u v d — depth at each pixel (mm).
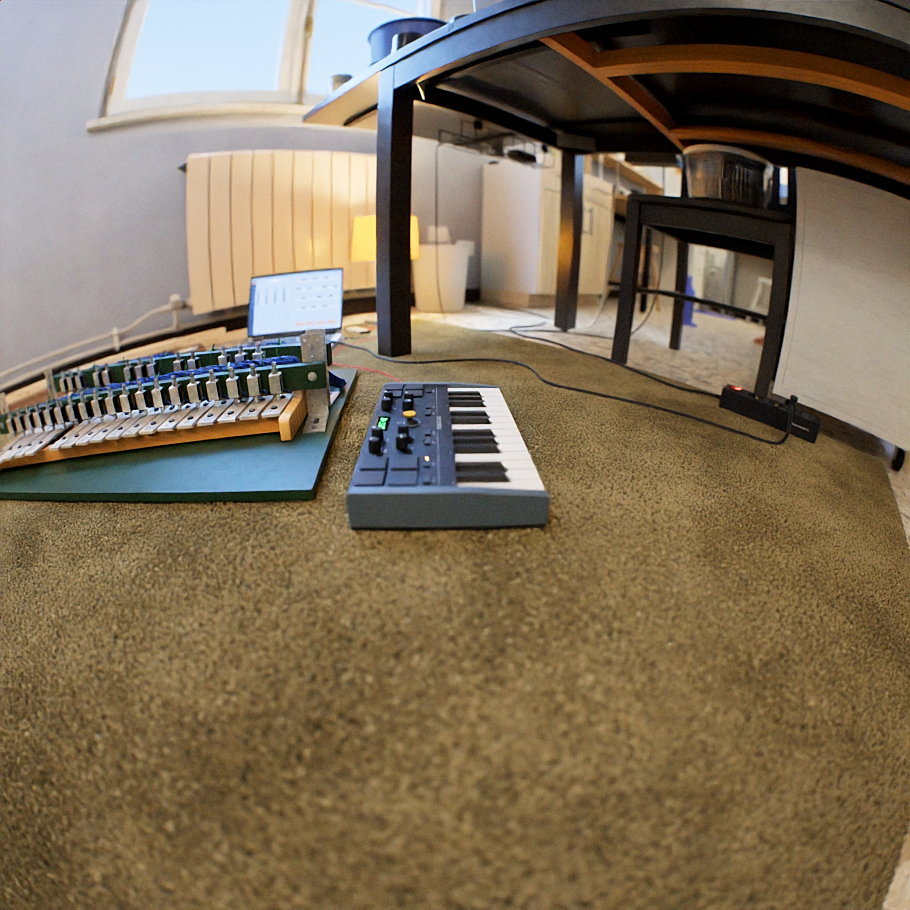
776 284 642
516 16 388
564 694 224
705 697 206
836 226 456
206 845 113
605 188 1971
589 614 286
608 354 1118
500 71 651
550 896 109
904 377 438
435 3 1182
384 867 126
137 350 1034
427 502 358
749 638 243
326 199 1312
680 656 242
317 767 175
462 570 332
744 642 243
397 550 350
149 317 1133
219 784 150
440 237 1864
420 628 275
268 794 152
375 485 362
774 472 485
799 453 543
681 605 285
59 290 836
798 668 205
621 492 438
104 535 327
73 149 629
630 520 390
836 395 577
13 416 417
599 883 112
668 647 251
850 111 299
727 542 354
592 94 718
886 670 172
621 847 128
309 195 1260
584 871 119
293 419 508
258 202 1146
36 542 294
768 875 82
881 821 66
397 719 210
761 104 478
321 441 502
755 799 132
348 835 140
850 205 410
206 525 365
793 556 320
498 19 411
